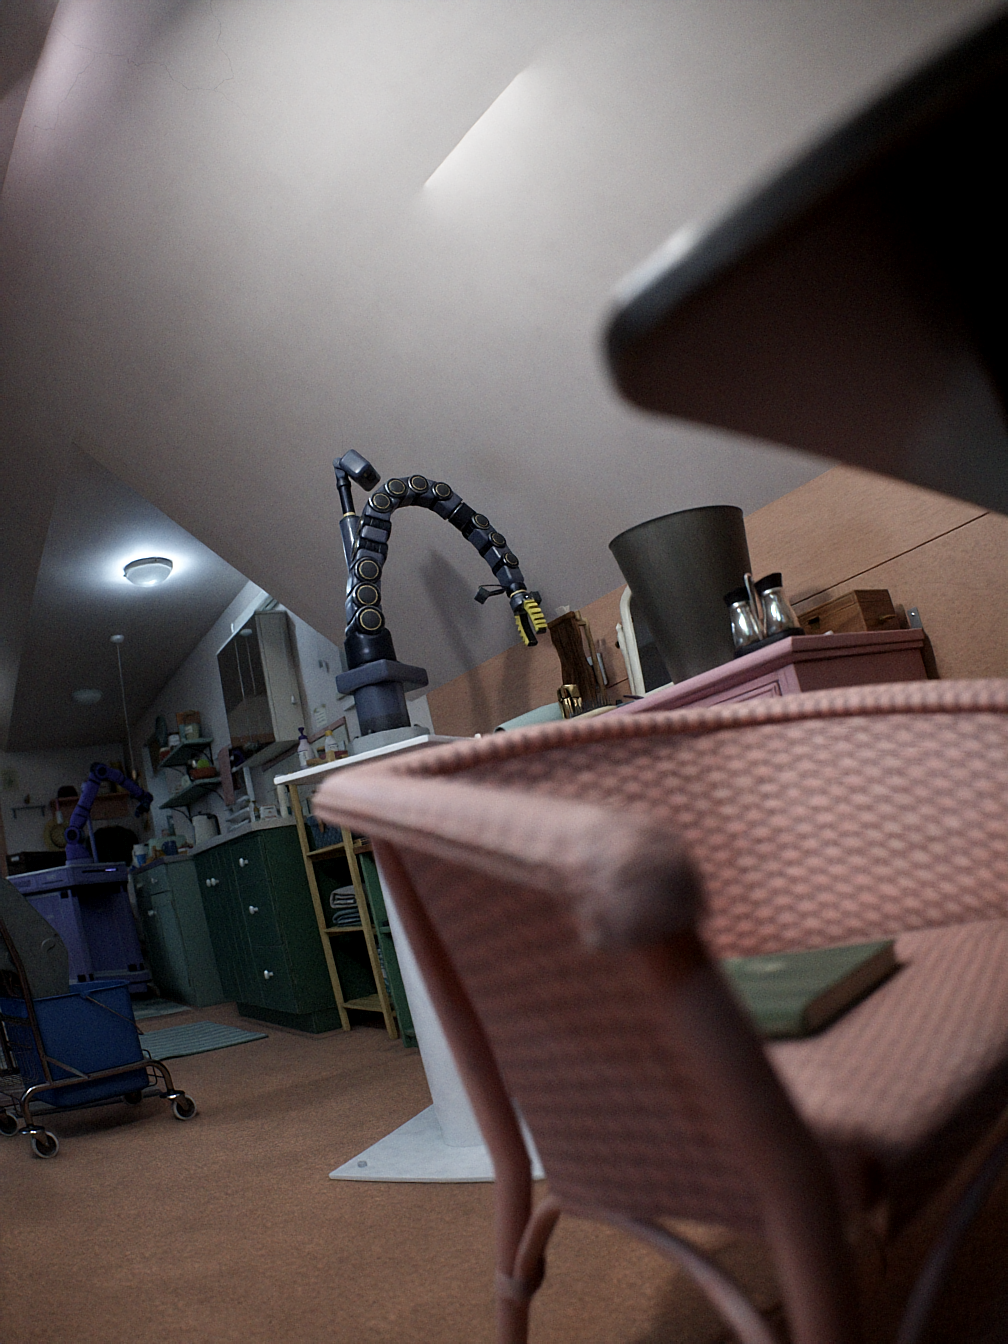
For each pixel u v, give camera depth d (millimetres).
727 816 842
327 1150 1544
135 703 6182
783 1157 283
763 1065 299
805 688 1180
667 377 281
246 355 2034
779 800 830
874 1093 340
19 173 1737
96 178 1696
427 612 2601
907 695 714
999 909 584
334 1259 986
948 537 1413
